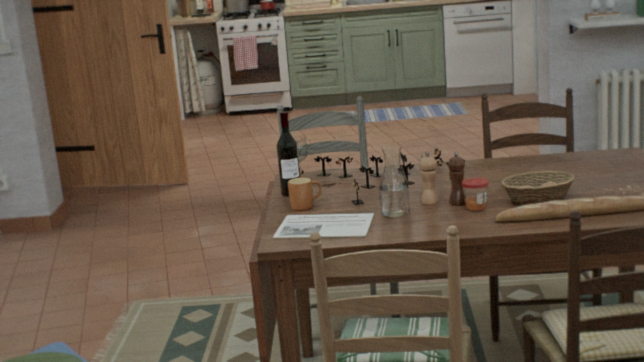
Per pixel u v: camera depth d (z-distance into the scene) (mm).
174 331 4114
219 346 3931
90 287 4715
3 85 5457
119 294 4593
